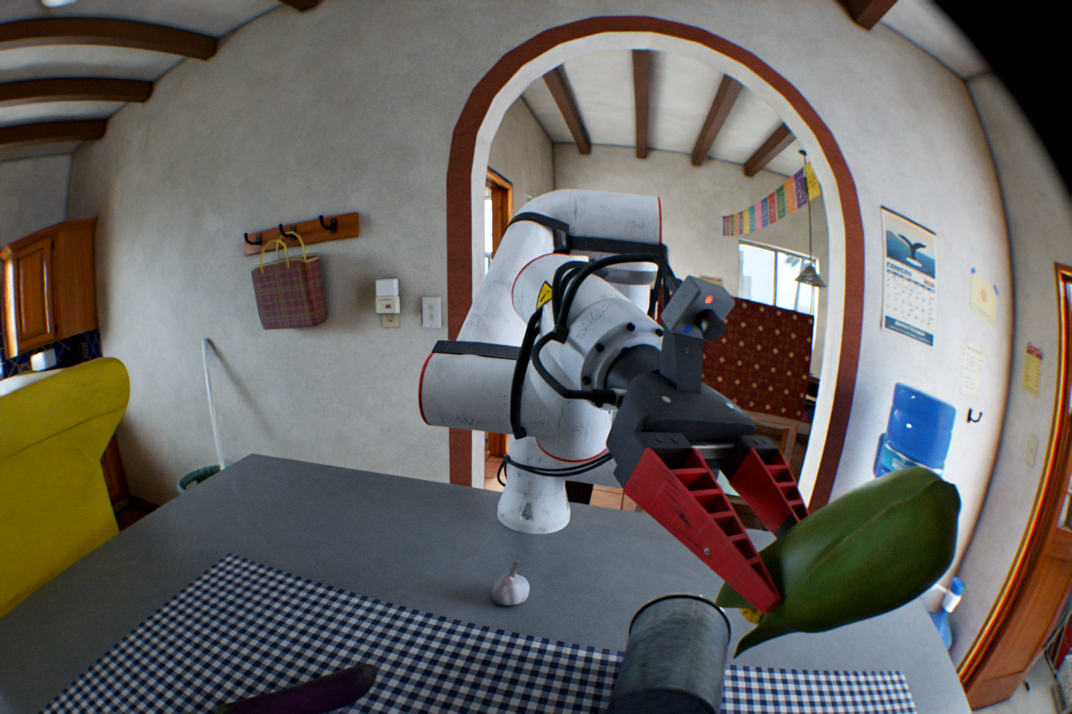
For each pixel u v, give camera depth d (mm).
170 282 1959
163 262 1926
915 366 950
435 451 1806
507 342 475
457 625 668
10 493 642
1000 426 763
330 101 1320
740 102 1865
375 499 1036
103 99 1233
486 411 445
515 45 1028
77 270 2034
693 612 471
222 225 1718
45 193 1817
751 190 3316
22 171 1493
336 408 1890
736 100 1858
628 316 288
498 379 435
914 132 511
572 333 312
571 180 4028
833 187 875
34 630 543
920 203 670
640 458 218
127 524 2673
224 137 1515
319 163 1460
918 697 364
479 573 787
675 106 2319
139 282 2047
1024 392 563
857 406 1126
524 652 613
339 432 1933
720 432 252
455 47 1089
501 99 1197
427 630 658
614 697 431
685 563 786
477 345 464
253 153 1515
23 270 1716
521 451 860
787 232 3345
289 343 1845
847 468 1218
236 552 833
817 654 524
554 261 362
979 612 809
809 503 1328
